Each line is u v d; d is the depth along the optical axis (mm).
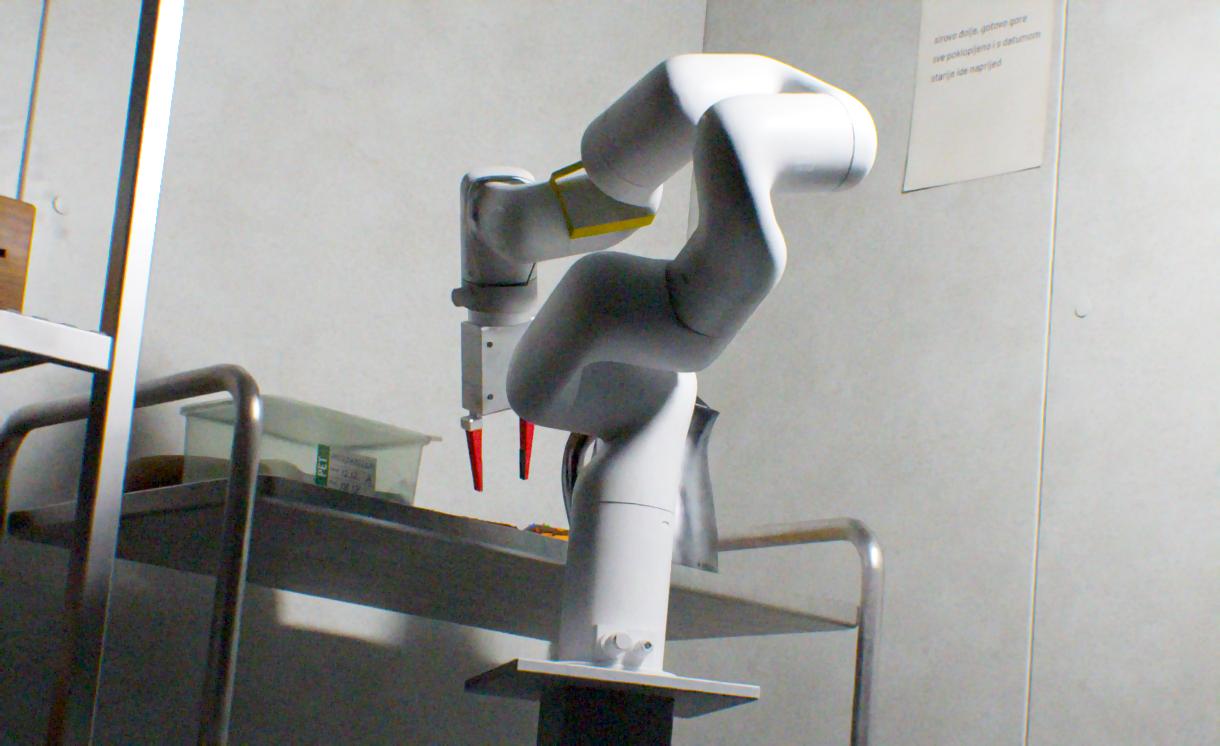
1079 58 3087
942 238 3193
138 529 2662
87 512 2410
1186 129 2947
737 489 3373
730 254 2372
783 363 3357
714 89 2447
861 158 2405
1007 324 3087
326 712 3111
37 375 2924
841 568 3208
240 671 3044
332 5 3223
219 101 3108
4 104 2934
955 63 3234
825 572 3227
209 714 2377
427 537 2555
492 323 2743
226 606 2396
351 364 3185
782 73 2488
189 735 2994
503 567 2692
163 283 3036
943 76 3245
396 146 3260
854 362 3262
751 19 3537
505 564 2673
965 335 3133
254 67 3144
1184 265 2911
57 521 2700
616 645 2432
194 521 2584
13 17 2952
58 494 2925
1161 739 2806
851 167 2404
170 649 2991
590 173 2543
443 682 3219
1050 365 3025
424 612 3066
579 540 2514
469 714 3238
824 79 3406
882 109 3315
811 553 3251
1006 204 3126
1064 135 3080
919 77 3276
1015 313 3081
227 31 3126
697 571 2751
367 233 3220
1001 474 3048
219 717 2377
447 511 3250
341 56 3223
